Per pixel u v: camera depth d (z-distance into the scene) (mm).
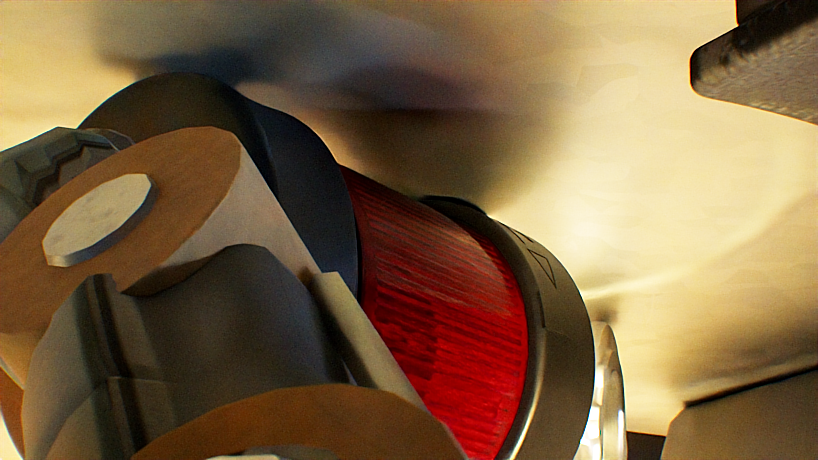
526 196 250
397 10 180
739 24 146
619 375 338
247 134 182
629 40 183
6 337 54
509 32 184
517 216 261
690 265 284
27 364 55
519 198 251
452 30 185
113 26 191
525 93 204
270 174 178
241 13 184
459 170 239
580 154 227
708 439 410
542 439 224
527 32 183
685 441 424
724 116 205
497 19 180
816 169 223
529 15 178
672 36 180
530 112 211
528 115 212
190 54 199
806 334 335
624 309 324
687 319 329
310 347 51
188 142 62
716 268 285
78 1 184
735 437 394
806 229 255
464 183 245
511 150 227
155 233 55
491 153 230
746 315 321
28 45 199
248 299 51
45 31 194
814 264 276
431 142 227
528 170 236
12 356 56
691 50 184
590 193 245
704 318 327
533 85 201
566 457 231
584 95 203
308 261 61
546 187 244
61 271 56
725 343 351
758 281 292
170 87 198
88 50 200
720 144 217
